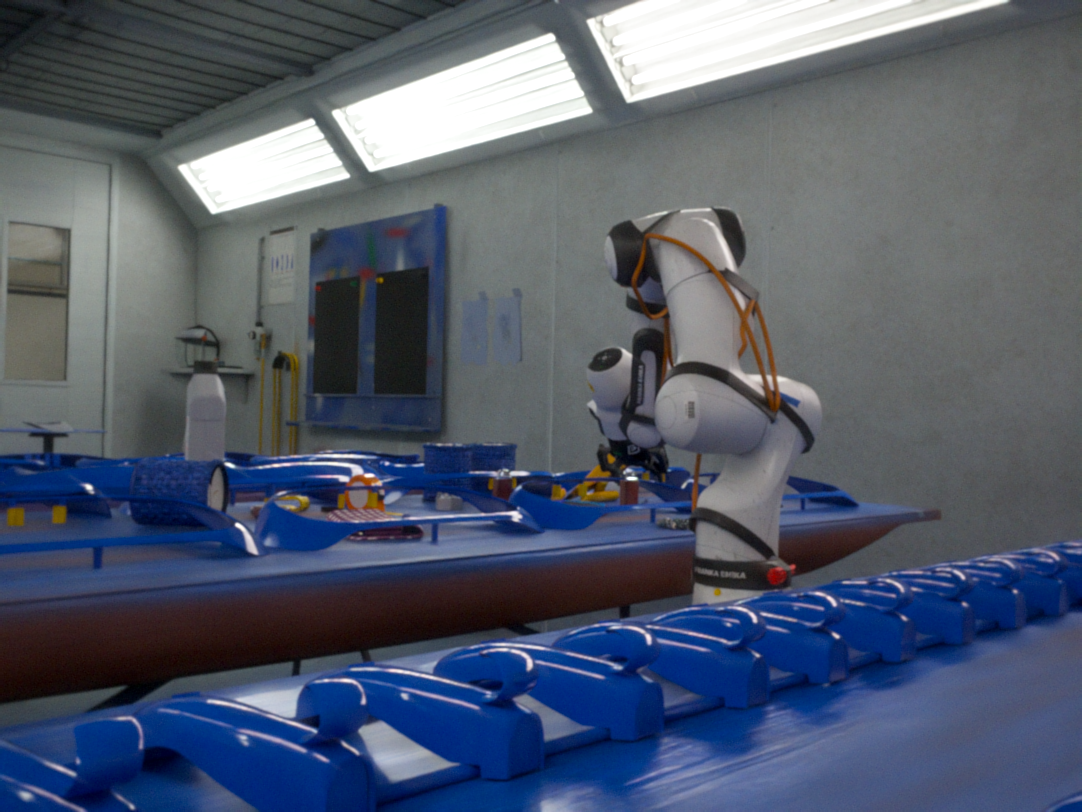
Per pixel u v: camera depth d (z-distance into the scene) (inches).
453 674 25.62
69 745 22.28
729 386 53.50
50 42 176.69
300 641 46.48
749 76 137.24
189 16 164.54
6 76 197.06
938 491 118.89
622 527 67.78
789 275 134.03
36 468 94.64
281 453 226.72
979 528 115.36
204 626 43.08
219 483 62.42
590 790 20.37
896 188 123.57
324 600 46.97
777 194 135.67
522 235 171.53
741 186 139.85
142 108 215.04
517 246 172.36
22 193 232.13
